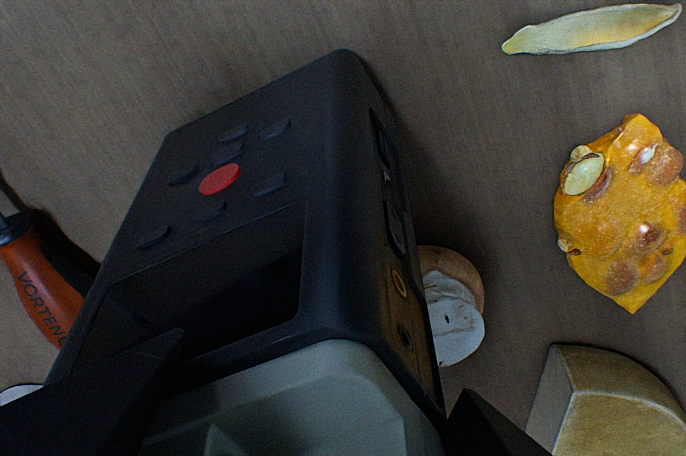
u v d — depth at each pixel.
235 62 0.207
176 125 0.219
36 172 0.228
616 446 0.278
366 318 0.098
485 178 0.233
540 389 0.293
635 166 0.222
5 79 0.208
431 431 0.103
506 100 0.216
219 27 0.200
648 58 0.208
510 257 0.254
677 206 0.232
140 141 0.222
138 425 0.089
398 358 0.100
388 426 0.094
